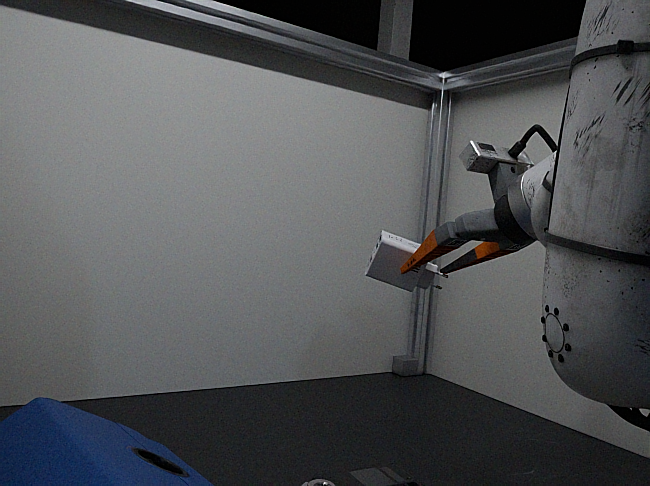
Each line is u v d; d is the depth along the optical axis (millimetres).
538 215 475
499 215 570
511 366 993
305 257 1026
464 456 740
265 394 938
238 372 968
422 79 1098
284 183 991
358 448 739
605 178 267
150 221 866
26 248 774
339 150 1050
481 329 1058
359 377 1097
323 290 1053
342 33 7664
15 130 755
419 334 1148
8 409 763
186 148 889
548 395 925
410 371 1139
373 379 1091
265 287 985
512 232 564
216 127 914
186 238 900
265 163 968
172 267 891
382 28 1351
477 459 733
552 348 306
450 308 1131
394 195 1131
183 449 688
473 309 1078
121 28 821
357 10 7772
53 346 802
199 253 914
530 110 988
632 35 255
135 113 842
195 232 908
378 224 1114
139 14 834
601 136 269
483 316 1056
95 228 823
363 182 1086
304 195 1015
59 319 804
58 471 447
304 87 999
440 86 1125
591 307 275
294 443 738
